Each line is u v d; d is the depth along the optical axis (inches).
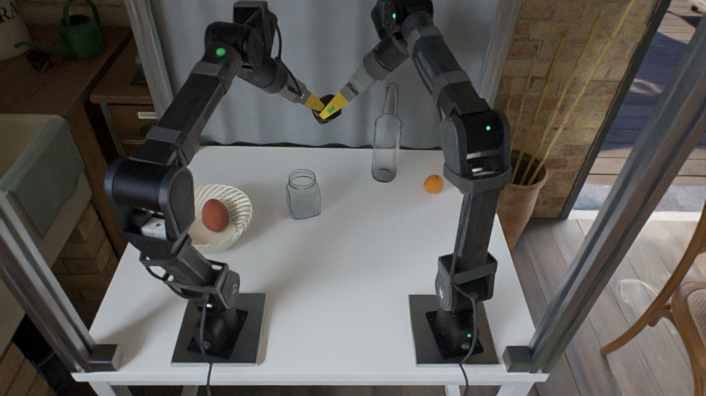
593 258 25.90
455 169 27.25
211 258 40.92
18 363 44.73
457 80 28.31
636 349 72.26
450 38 45.13
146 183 21.95
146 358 34.05
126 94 53.16
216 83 26.04
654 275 82.94
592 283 27.77
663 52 148.25
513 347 34.24
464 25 44.70
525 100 74.50
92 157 55.96
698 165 106.44
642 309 77.64
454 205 46.95
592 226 26.05
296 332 36.03
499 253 42.60
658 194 22.60
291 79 34.12
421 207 46.56
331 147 58.78
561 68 70.98
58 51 55.32
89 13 64.18
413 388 66.44
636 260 85.30
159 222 24.65
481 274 31.12
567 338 31.12
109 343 34.78
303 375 33.79
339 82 48.59
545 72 71.45
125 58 59.18
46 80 54.67
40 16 64.37
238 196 43.19
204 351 31.10
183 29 44.31
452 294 31.20
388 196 47.53
